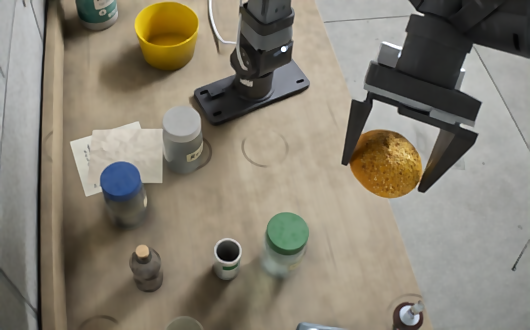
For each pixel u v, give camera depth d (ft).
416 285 2.519
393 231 2.677
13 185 2.027
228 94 3.056
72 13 3.388
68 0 3.454
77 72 3.115
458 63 1.565
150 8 3.154
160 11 3.203
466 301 5.500
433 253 5.801
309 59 3.299
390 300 2.470
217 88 3.038
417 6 1.587
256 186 2.772
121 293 2.400
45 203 2.377
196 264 2.509
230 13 3.479
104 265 2.469
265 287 2.469
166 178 2.760
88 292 2.388
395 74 1.560
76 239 2.531
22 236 2.058
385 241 2.643
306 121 3.030
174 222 2.624
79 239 2.532
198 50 3.277
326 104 3.109
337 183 2.816
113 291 2.402
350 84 7.102
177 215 2.647
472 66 7.464
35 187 2.398
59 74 2.951
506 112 7.029
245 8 2.634
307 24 3.472
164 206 2.669
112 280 2.431
